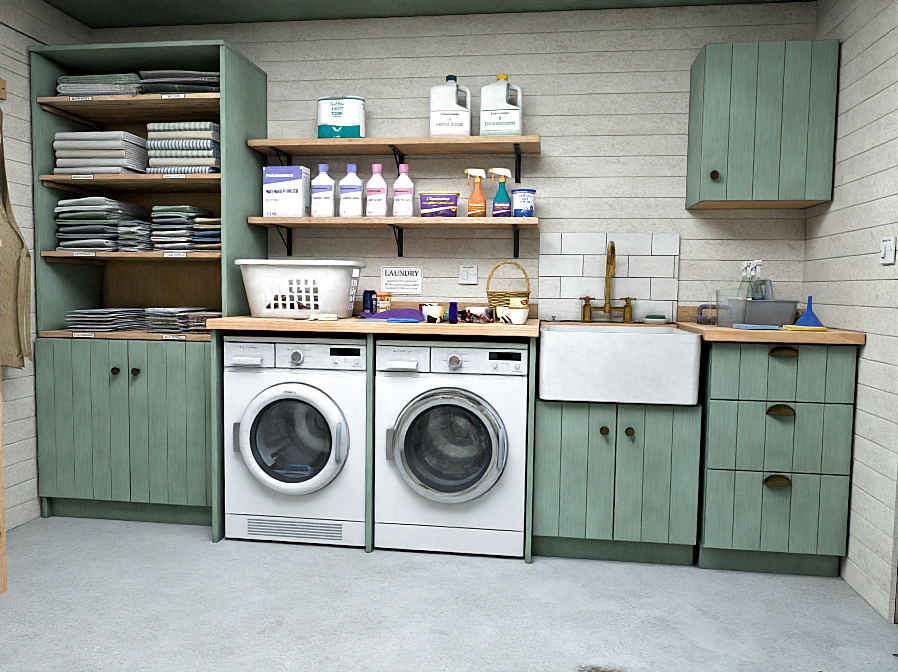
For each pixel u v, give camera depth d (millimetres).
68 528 3013
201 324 3024
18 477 3021
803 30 2999
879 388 2349
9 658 1966
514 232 3214
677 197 3116
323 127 3127
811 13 2990
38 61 3021
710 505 2596
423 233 3279
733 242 3096
